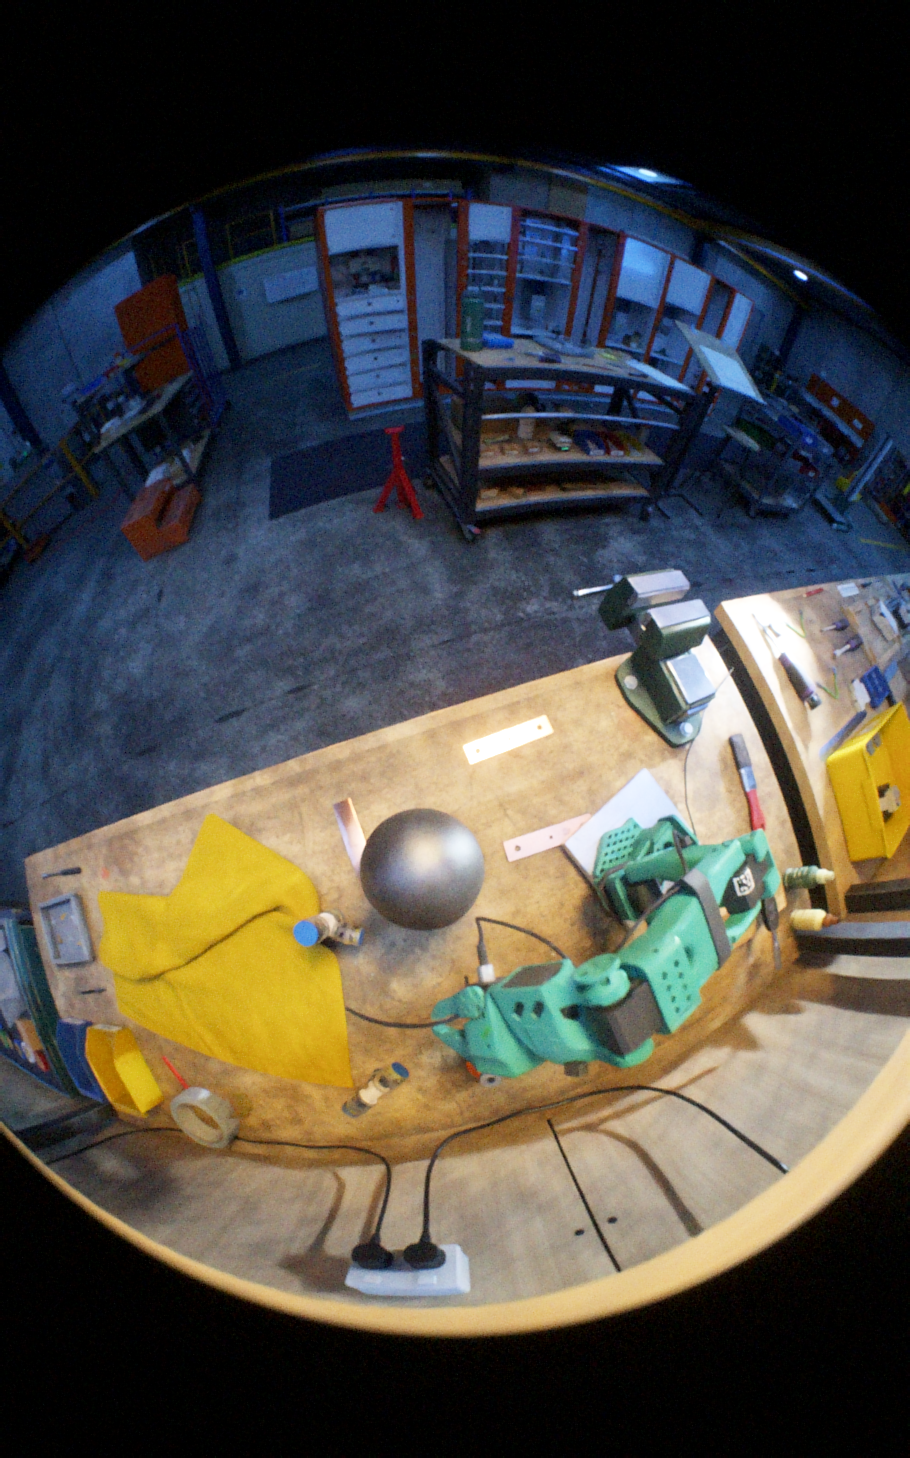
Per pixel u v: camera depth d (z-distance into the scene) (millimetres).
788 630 580
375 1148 300
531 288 1414
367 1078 347
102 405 1055
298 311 3013
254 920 404
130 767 1386
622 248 766
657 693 482
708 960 156
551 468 1433
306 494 1936
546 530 1821
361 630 1598
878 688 543
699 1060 328
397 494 1788
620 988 136
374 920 422
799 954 376
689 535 1888
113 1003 340
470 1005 188
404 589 1671
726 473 1988
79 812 1298
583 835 437
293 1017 372
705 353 876
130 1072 261
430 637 1585
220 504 1981
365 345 1703
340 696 1497
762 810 461
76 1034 288
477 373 896
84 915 384
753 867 193
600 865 410
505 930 420
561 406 1242
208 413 2131
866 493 3516
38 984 316
